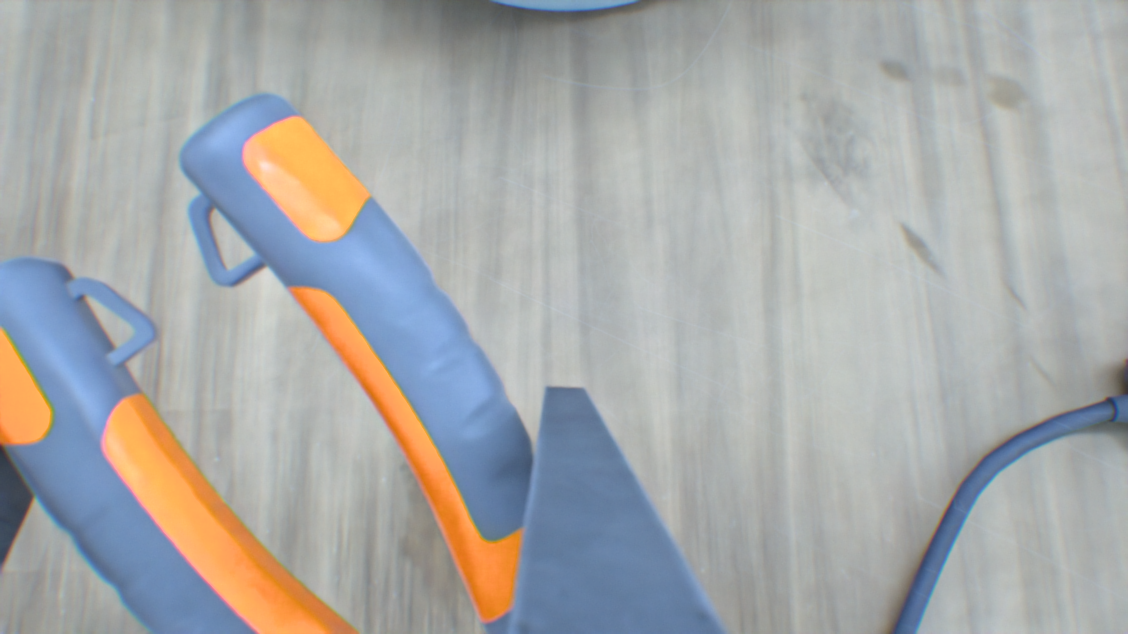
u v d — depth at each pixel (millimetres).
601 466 101
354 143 338
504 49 347
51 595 300
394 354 129
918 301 320
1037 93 339
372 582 299
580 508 88
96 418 124
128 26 352
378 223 132
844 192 330
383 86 344
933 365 314
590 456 105
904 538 300
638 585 71
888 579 297
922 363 315
